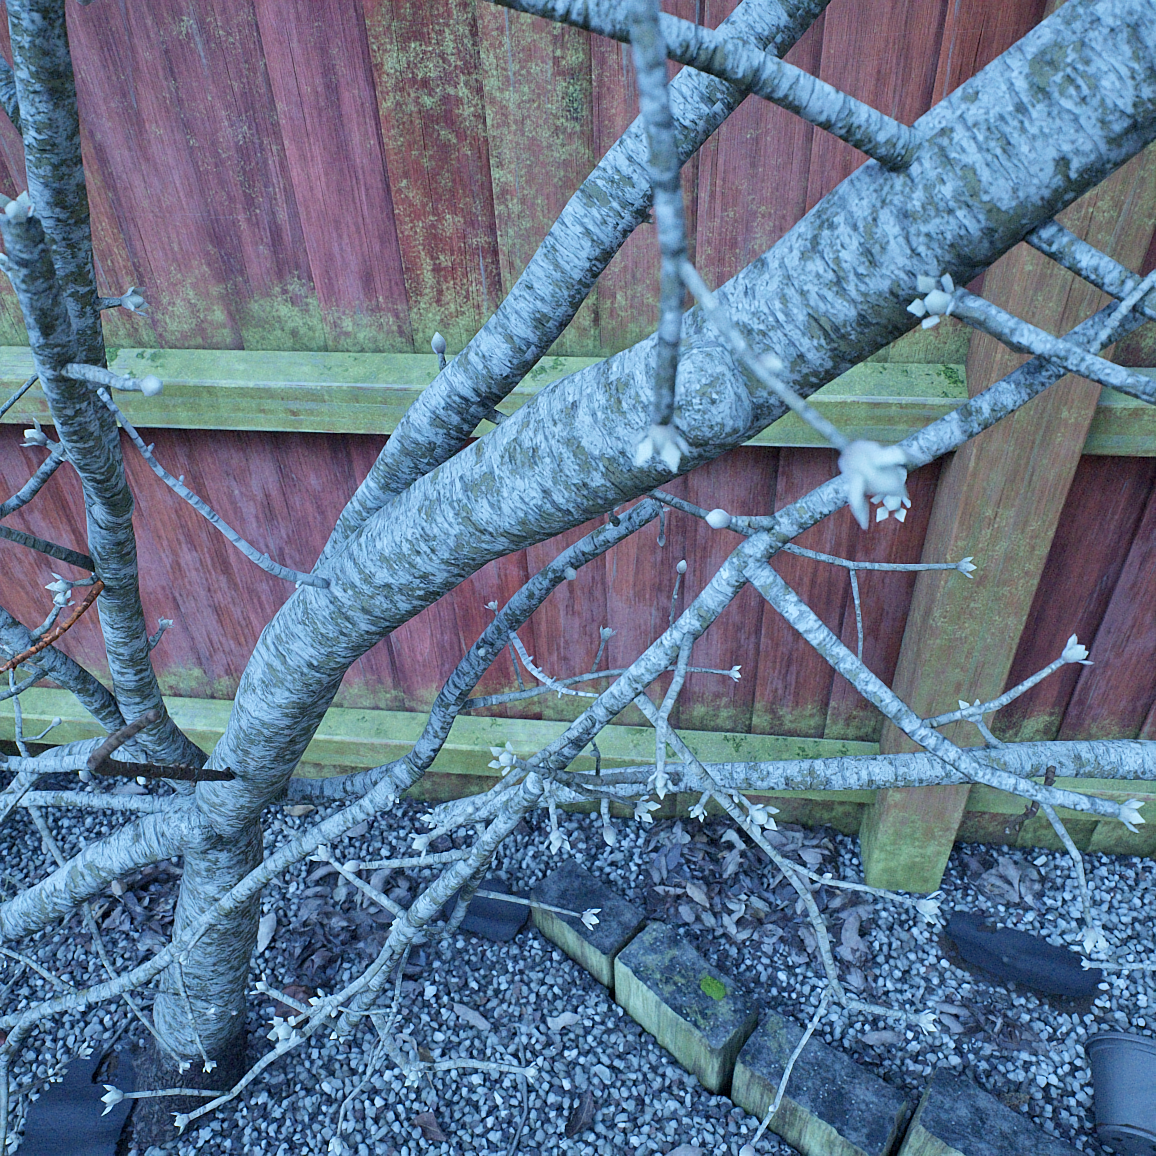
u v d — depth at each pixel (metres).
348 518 0.580
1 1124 0.800
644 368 0.415
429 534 0.497
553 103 0.877
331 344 1.052
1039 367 0.368
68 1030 1.245
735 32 0.449
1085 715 1.252
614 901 1.298
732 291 0.391
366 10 0.844
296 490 1.184
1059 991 1.226
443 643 1.323
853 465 0.175
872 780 0.567
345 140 0.921
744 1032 1.140
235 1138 1.133
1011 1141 1.010
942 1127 1.021
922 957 1.282
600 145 0.889
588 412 0.430
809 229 0.367
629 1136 1.122
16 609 1.384
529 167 0.912
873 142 0.329
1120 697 1.231
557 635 1.281
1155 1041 1.073
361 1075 1.189
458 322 1.022
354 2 0.849
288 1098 1.168
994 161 0.317
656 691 1.328
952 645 1.075
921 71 0.827
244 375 1.046
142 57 0.899
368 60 0.878
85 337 0.464
